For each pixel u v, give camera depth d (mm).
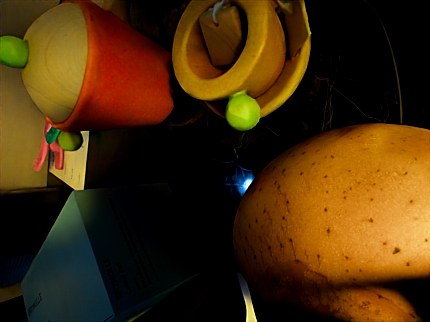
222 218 153
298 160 77
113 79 127
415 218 51
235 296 91
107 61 122
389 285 53
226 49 119
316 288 60
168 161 184
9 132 317
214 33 116
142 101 149
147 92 149
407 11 96
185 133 173
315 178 68
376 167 60
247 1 99
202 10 116
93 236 124
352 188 60
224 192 152
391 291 53
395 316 53
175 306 180
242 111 102
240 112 102
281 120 129
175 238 154
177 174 178
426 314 51
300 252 64
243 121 104
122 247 130
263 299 70
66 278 140
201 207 164
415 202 52
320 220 62
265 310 69
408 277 51
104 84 124
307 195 67
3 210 254
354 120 108
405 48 96
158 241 146
